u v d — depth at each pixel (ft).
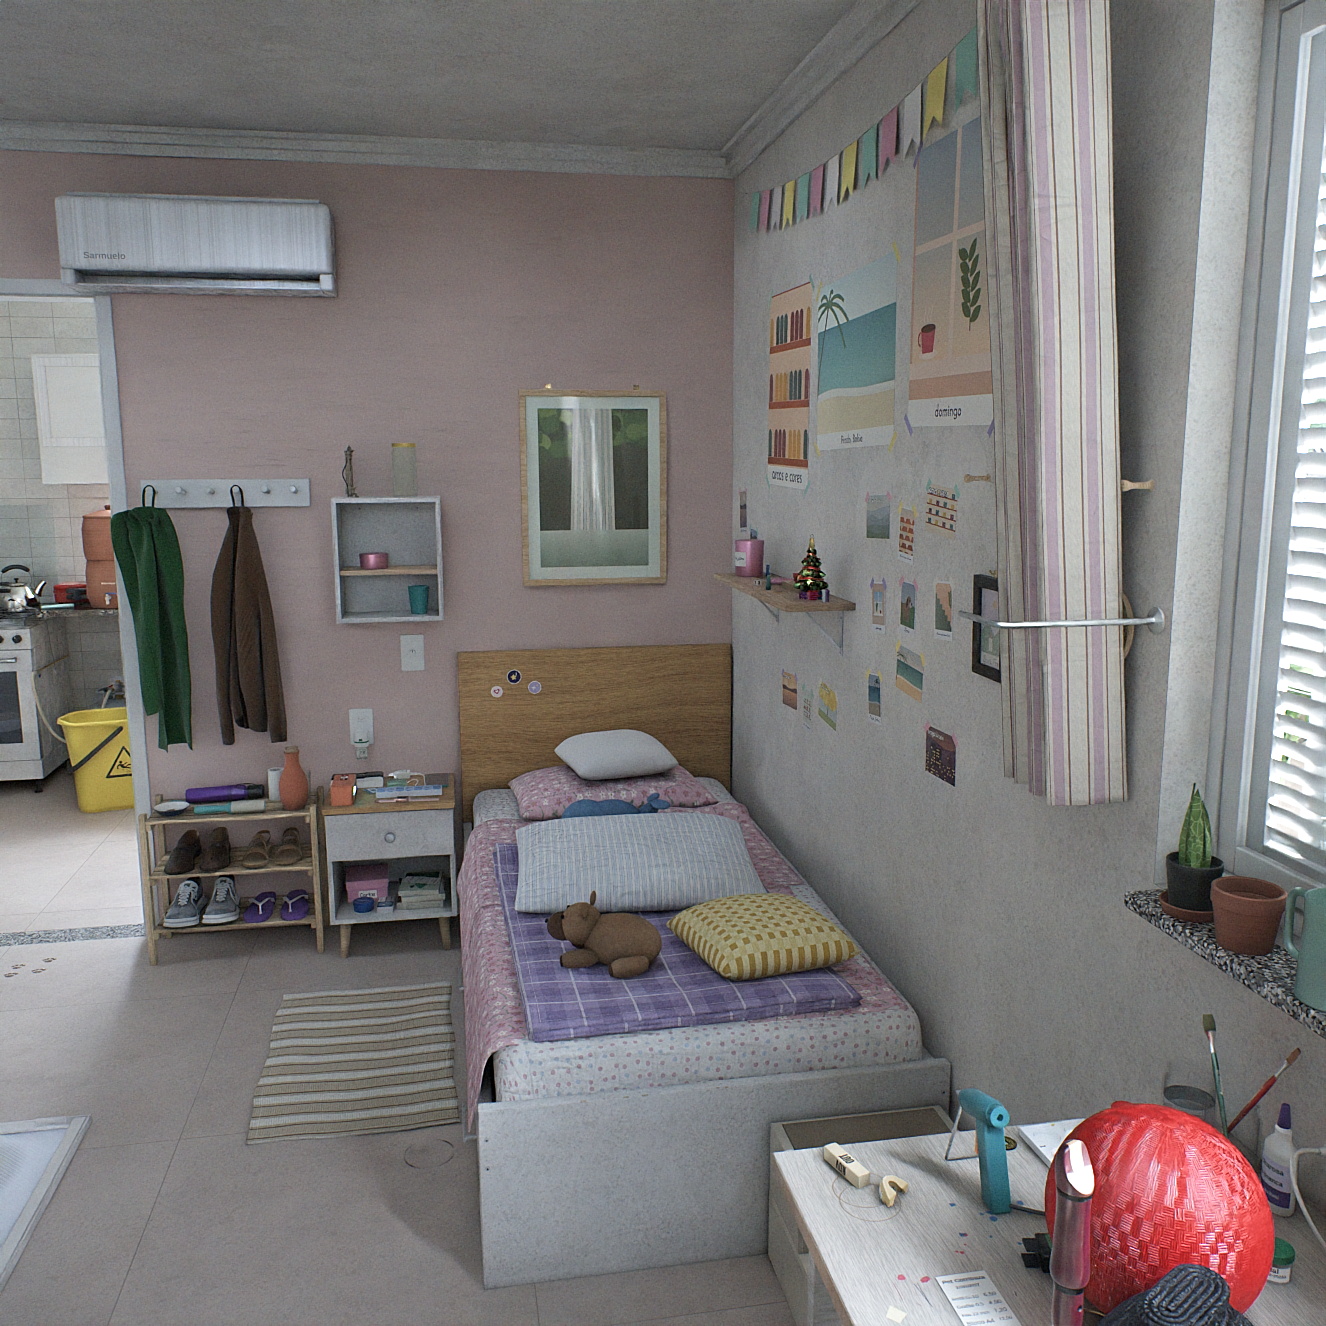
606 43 9.443
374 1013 11.378
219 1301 7.533
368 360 12.689
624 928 8.540
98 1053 10.661
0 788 19.157
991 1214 4.540
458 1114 9.605
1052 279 5.332
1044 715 5.739
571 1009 7.915
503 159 12.551
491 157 12.472
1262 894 4.974
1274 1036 4.834
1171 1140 3.814
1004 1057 7.257
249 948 12.919
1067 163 5.246
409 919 13.711
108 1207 8.478
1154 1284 3.402
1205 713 5.538
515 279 12.827
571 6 8.660
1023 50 5.191
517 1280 7.657
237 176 12.165
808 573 9.811
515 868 10.459
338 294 12.527
